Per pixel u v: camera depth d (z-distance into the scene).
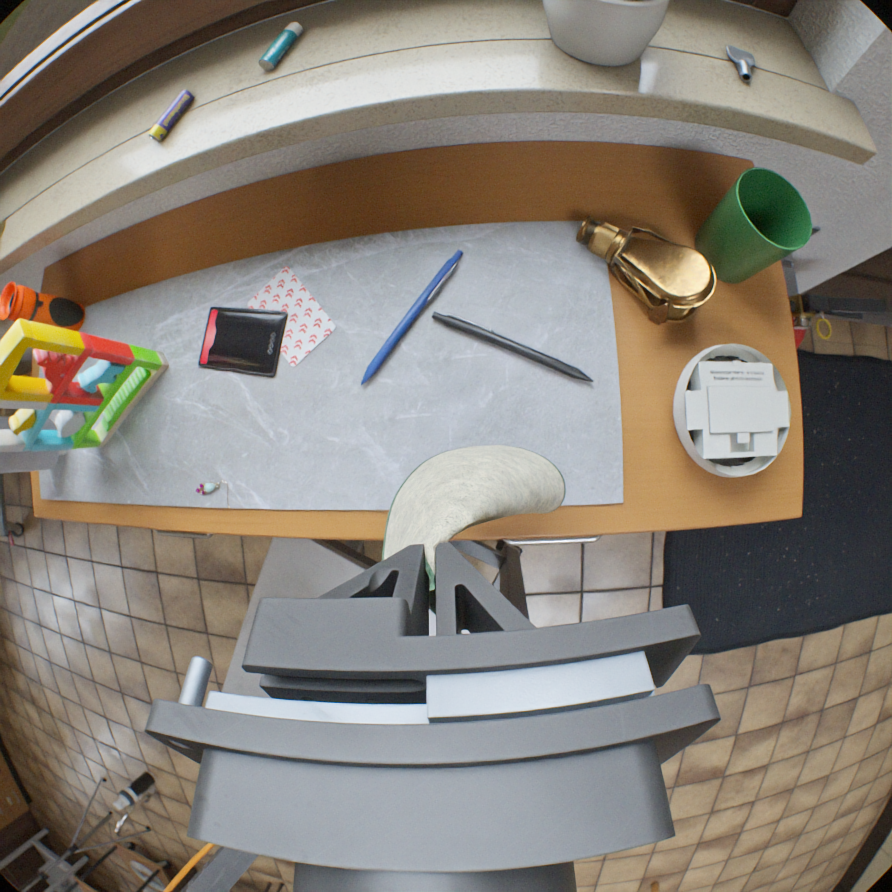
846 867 0.926
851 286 0.845
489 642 0.073
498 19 0.221
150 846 1.446
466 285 0.356
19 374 0.998
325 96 0.238
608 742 0.056
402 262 0.362
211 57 0.253
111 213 0.373
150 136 0.248
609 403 0.342
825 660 1.026
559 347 0.347
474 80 0.224
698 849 1.078
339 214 0.372
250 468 0.384
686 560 1.098
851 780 0.974
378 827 0.051
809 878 0.968
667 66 0.206
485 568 1.180
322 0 0.236
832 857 0.956
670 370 0.337
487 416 0.355
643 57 0.208
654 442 0.340
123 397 0.382
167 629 1.334
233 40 0.250
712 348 0.296
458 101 0.234
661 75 0.207
